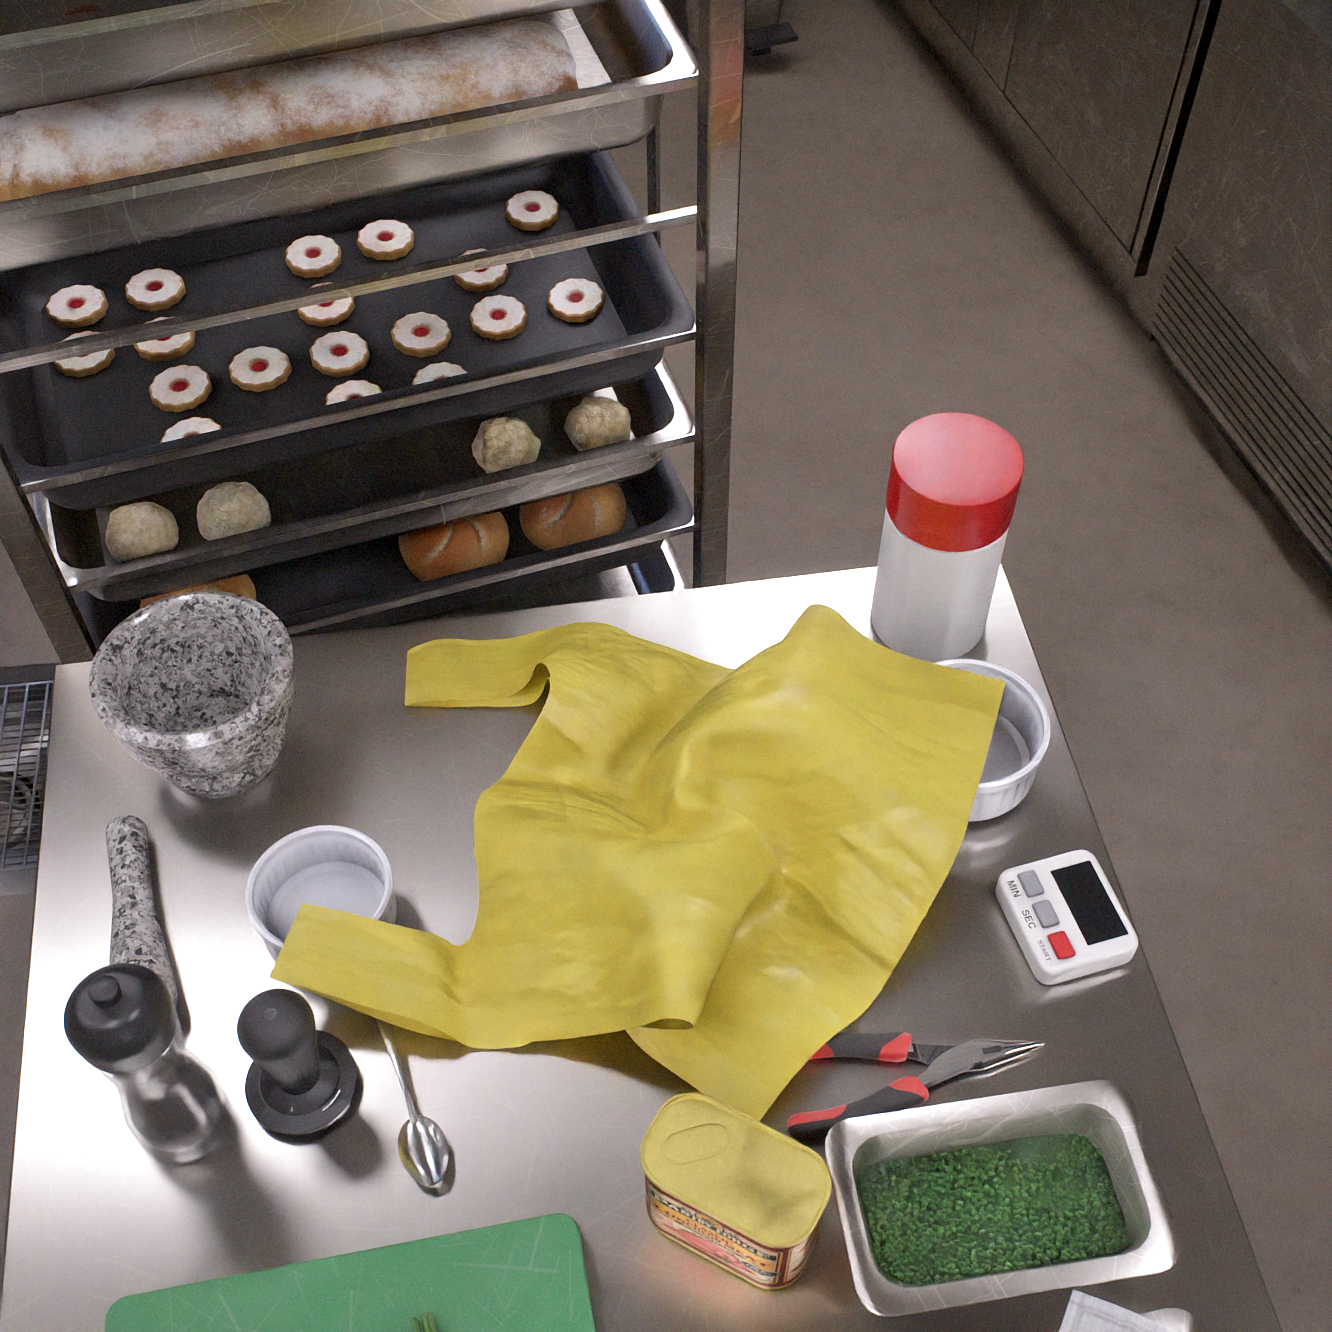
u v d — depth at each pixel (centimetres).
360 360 132.5
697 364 128.1
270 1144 96.7
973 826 110.0
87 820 110.0
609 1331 90.4
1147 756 222.5
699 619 120.6
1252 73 216.5
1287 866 212.3
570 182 146.7
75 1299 91.3
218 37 98.2
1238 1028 198.7
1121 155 252.4
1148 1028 101.3
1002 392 264.8
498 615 120.7
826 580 122.9
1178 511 249.4
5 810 234.3
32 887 209.2
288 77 110.3
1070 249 286.4
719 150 111.0
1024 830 109.9
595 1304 91.3
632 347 125.6
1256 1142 190.2
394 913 104.5
